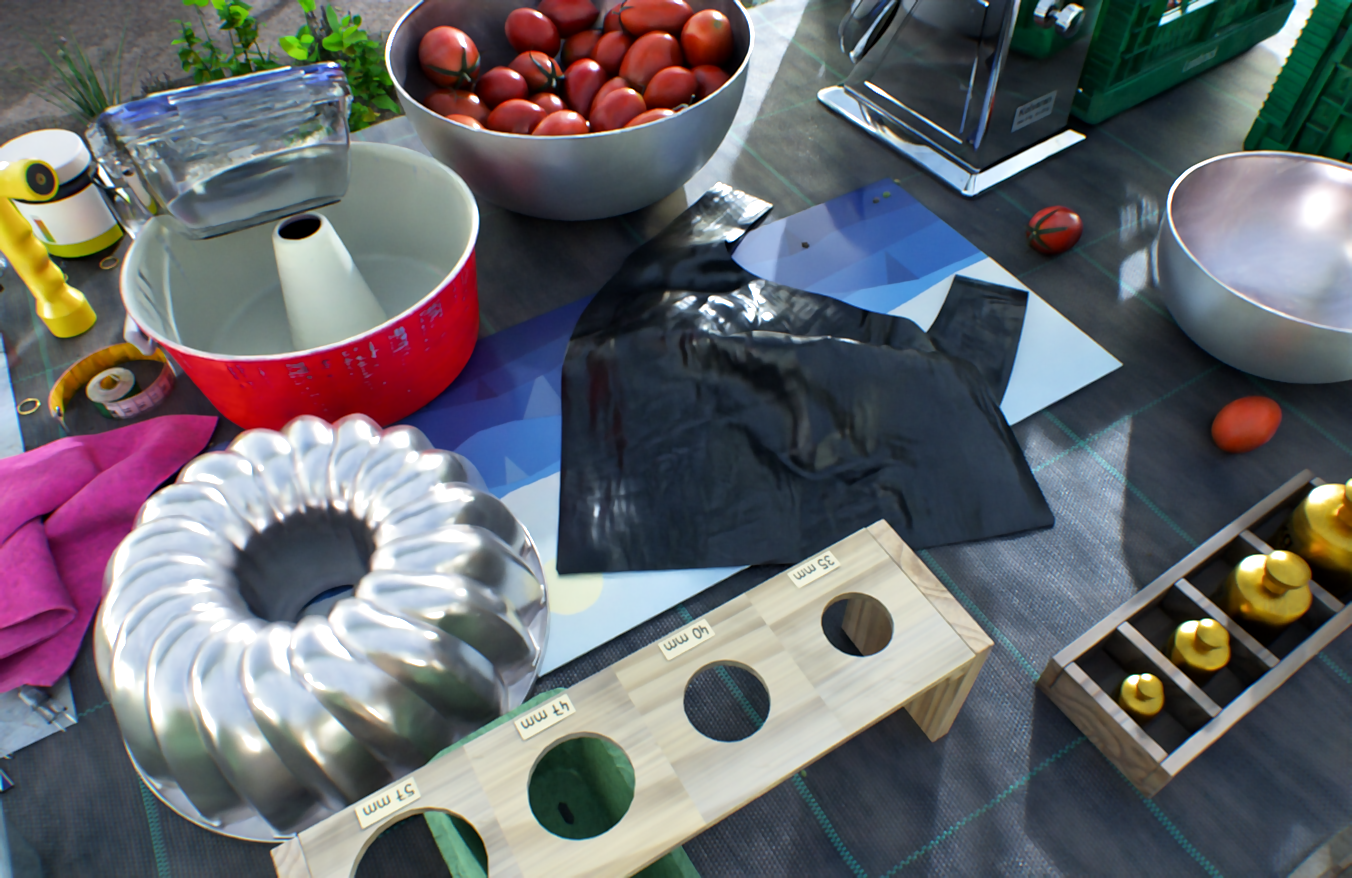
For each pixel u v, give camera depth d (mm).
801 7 1051
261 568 527
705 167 861
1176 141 879
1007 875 474
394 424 666
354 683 442
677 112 752
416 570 477
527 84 814
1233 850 478
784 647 440
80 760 517
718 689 540
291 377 588
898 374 619
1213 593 557
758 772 403
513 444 653
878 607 506
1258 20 939
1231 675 532
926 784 504
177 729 444
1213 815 491
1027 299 728
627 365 666
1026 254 779
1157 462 639
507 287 760
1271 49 983
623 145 690
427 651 460
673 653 438
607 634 560
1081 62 818
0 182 619
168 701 441
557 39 852
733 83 728
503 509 545
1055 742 517
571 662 551
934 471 618
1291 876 1202
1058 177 846
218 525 503
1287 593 517
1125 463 639
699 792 398
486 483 632
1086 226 801
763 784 400
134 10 2716
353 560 558
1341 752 510
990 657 549
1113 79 864
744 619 450
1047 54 781
